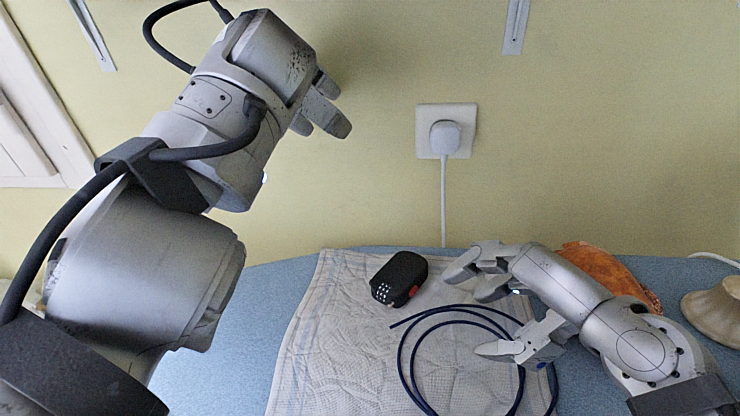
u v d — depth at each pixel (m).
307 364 0.408
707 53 0.386
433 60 0.429
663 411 0.207
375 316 0.454
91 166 0.588
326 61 0.447
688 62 0.393
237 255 0.173
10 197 0.685
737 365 0.372
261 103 0.189
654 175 0.477
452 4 0.391
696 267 0.479
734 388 0.355
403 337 0.422
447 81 0.441
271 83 0.209
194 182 0.175
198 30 0.446
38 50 0.493
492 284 0.402
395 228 0.597
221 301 0.160
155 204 0.159
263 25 0.200
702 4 0.361
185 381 0.404
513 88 0.436
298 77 0.213
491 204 0.541
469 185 0.527
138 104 0.522
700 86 0.406
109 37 0.468
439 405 0.362
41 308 0.751
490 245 0.356
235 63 0.200
